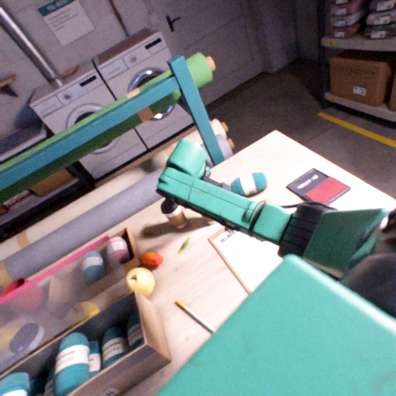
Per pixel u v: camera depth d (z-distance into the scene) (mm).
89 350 654
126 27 2643
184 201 480
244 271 703
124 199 1206
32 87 2643
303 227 348
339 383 71
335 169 825
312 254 279
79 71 2367
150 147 2737
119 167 2736
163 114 2552
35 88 2654
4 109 2667
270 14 3057
